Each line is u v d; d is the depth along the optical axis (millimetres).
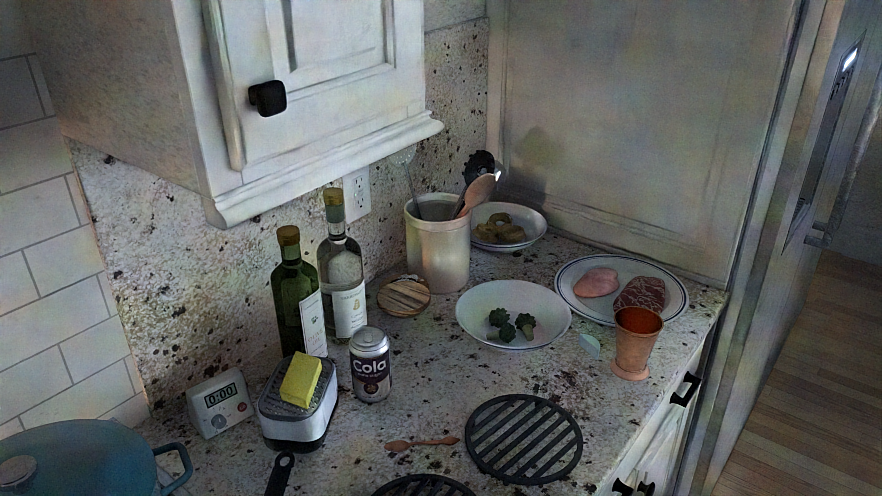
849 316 2811
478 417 1043
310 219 1186
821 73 1114
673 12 1204
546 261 1457
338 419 1040
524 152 1538
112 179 865
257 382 1116
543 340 1185
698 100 1240
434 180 1465
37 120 778
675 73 1247
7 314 820
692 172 1305
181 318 1024
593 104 1378
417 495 897
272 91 599
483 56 1470
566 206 1538
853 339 2673
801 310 2850
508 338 1166
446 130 1443
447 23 1365
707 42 1188
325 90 691
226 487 926
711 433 1557
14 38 733
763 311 1499
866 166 3049
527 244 1436
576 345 1200
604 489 1036
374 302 1321
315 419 946
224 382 1001
